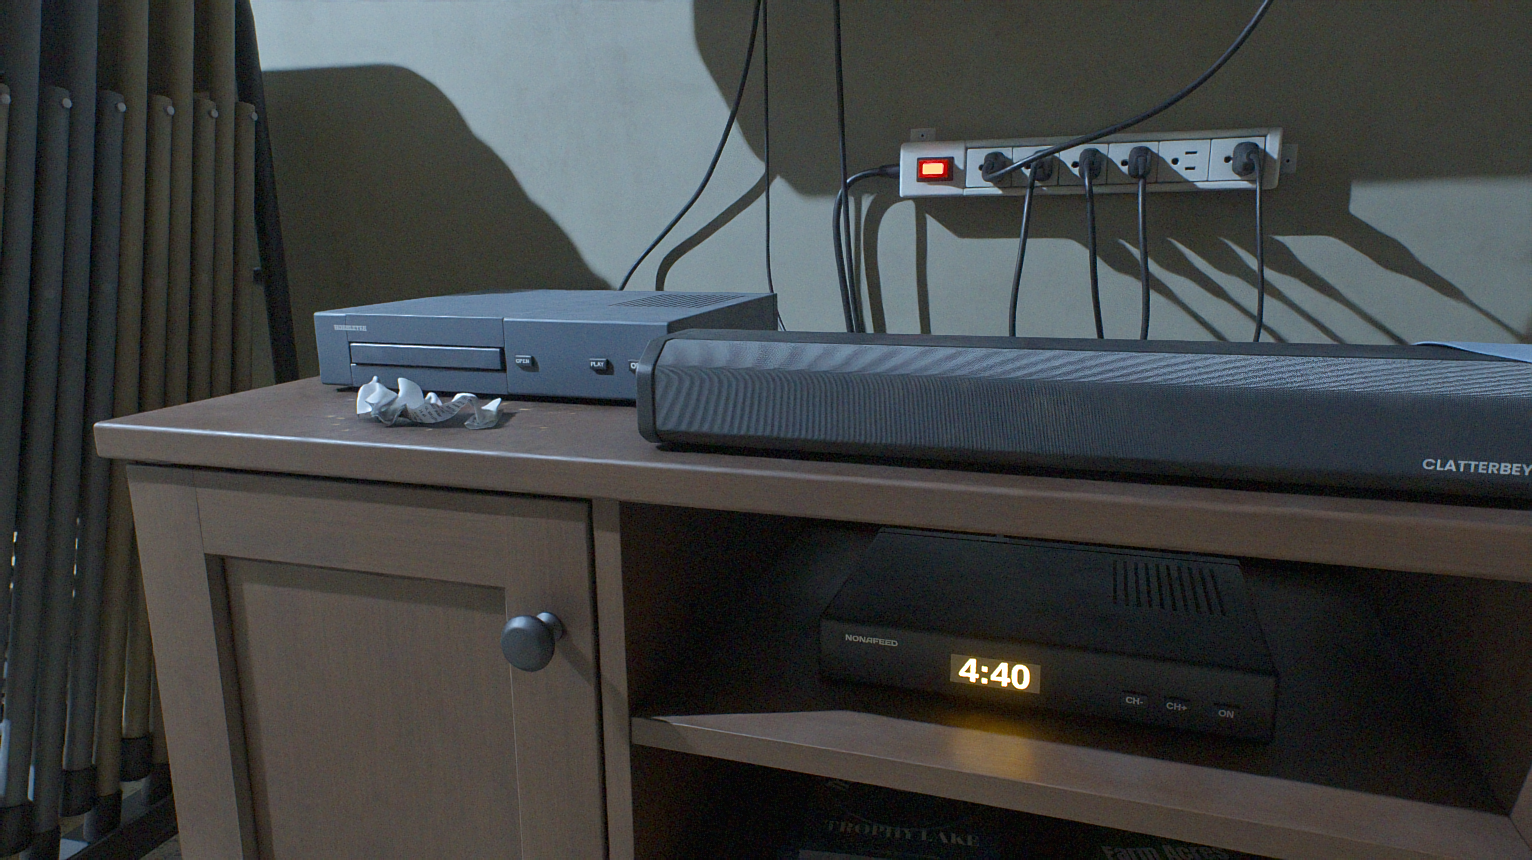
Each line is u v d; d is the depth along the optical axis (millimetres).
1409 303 857
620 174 1061
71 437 864
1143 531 474
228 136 995
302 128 1176
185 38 947
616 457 563
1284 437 465
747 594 792
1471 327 847
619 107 1046
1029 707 596
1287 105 855
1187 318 914
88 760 898
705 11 996
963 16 921
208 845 740
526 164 1094
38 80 826
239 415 696
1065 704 587
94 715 902
